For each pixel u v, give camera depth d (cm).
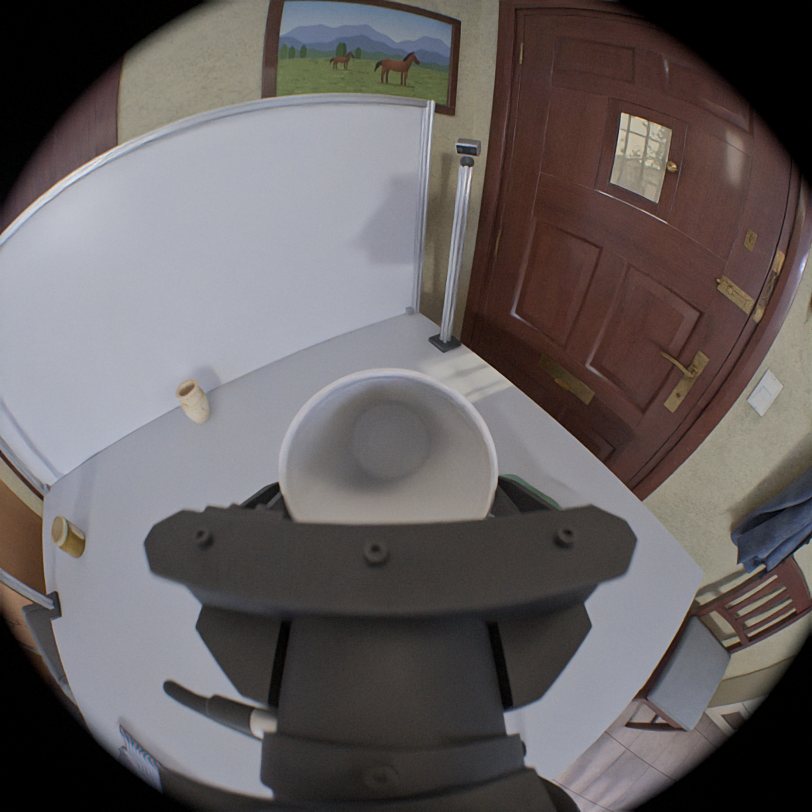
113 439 50.3
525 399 66.1
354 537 5.8
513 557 5.3
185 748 14.2
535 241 88.6
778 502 34.2
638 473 88.9
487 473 11.4
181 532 5.4
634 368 78.5
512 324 113.7
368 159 50.2
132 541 37.4
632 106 34.7
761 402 42.0
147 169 25.8
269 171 41.3
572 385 101.4
